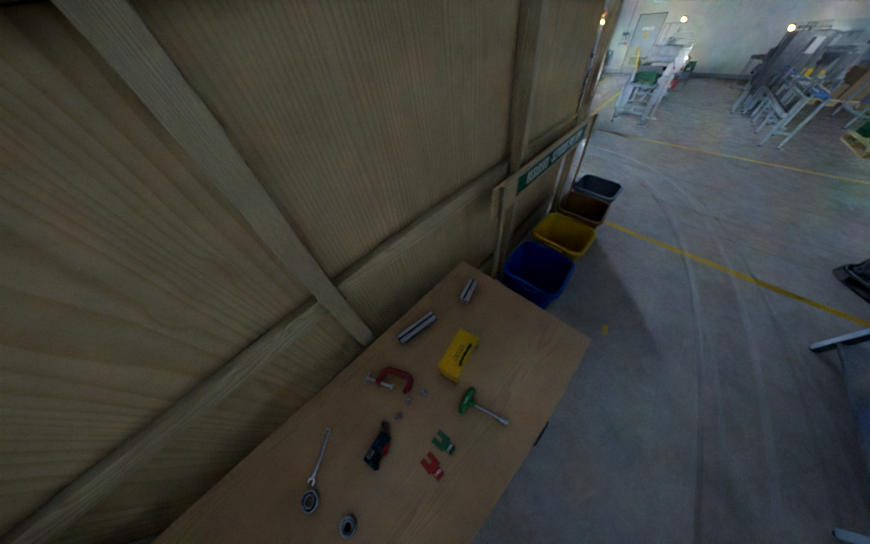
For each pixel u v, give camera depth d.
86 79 0.259
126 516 0.608
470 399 0.747
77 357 0.382
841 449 0.952
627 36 7.974
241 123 0.419
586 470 1.133
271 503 0.616
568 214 1.745
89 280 0.353
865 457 0.827
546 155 1.325
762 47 5.920
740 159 3.031
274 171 0.513
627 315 1.701
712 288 1.715
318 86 0.485
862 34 4.653
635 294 1.810
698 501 0.955
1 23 0.199
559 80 1.313
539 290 1.309
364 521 0.571
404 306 1.300
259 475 0.670
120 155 0.318
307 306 0.758
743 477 0.973
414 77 0.644
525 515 1.053
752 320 1.481
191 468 0.721
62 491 0.445
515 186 1.200
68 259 0.323
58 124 0.259
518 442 0.655
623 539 0.926
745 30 5.962
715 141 3.533
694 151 3.358
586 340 0.832
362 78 0.544
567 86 1.441
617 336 1.607
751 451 1.029
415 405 0.776
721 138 3.592
